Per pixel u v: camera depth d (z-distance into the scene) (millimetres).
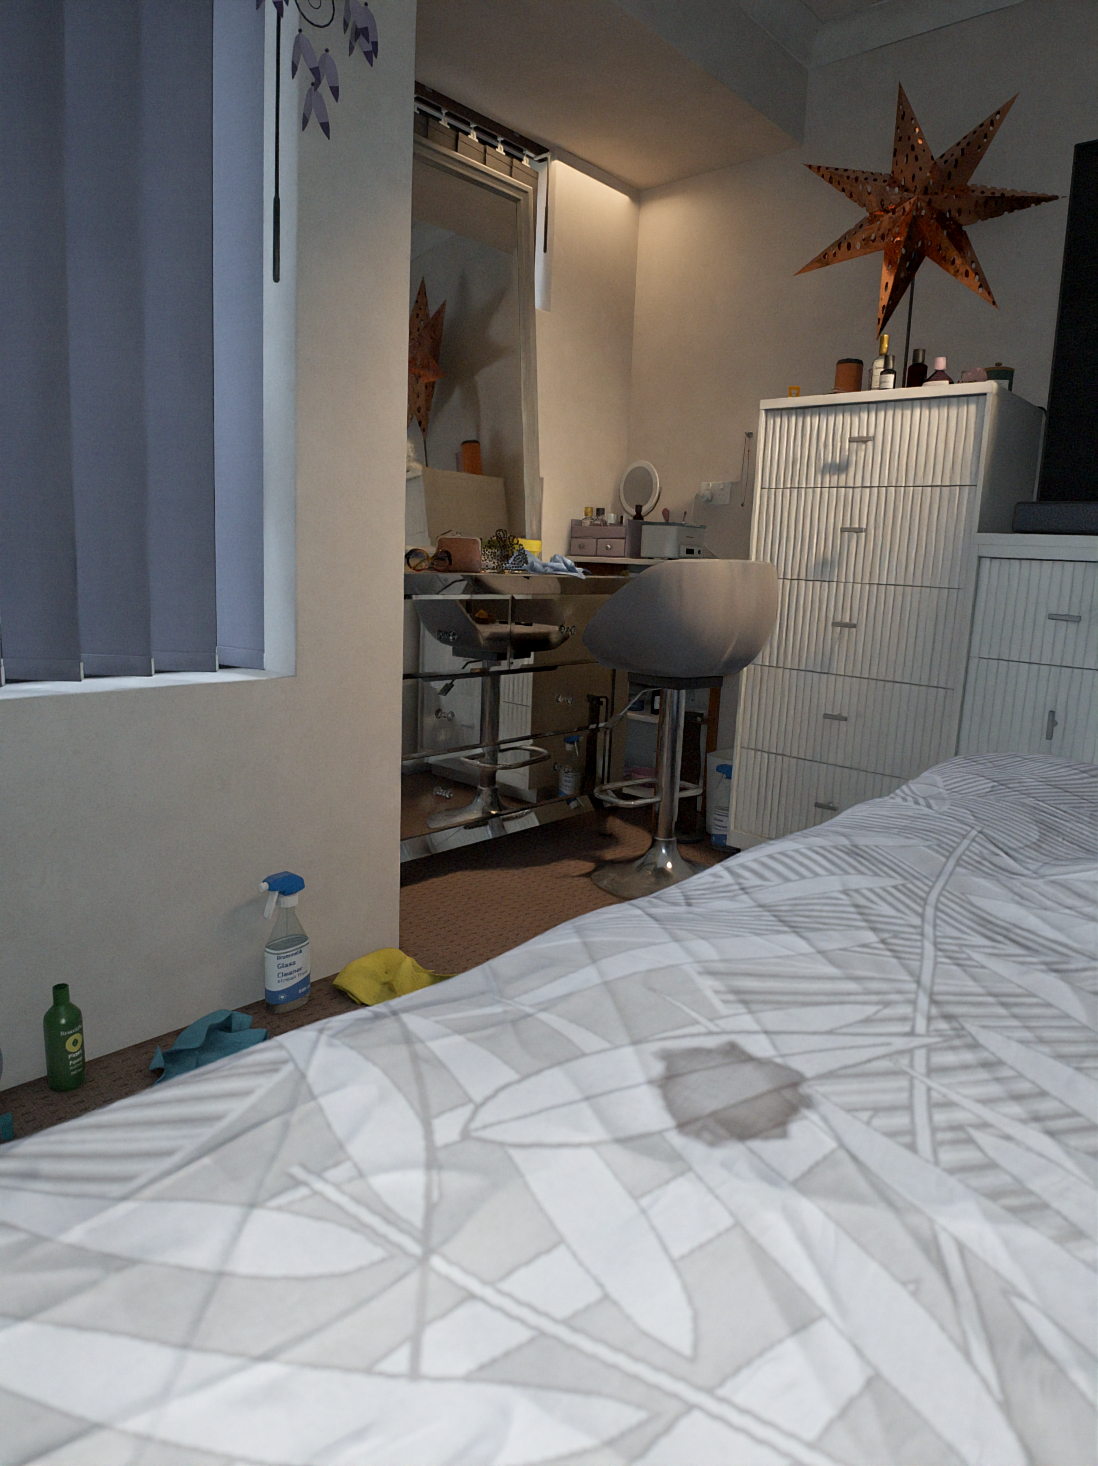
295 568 1664
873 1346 295
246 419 1584
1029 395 2381
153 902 1553
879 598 2279
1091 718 1912
